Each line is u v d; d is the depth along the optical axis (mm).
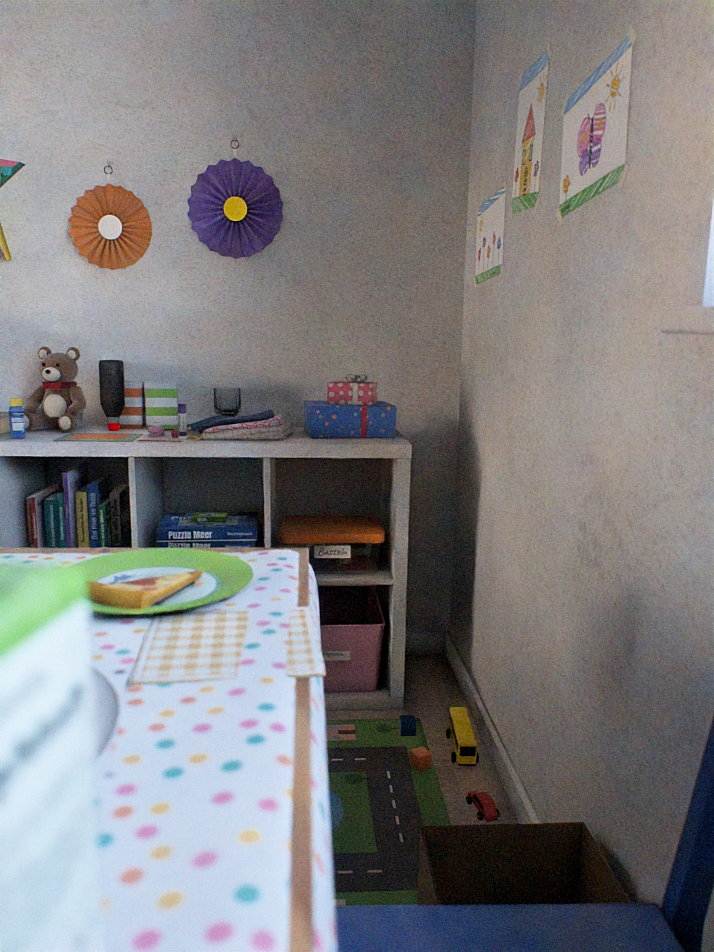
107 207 2150
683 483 954
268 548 1027
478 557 2078
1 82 2086
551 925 755
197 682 626
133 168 2152
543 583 1512
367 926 750
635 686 1091
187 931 362
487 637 1972
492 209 1930
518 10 1705
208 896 384
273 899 384
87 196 2134
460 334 2306
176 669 645
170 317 2238
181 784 483
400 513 2002
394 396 2329
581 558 1305
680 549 961
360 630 2082
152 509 2160
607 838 1189
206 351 2265
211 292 2232
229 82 2125
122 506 2160
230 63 2115
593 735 1248
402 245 2243
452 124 2186
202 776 491
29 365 2238
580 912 773
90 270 2197
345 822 1612
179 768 501
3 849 185
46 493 2148
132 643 703
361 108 2161
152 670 642
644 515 1064
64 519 2085
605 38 1208
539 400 1542
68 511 2066
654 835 1030
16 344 2224
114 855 417
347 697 2100
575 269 1339
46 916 208
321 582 2027
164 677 629
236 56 2113
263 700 588
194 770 498
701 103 914
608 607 1188
